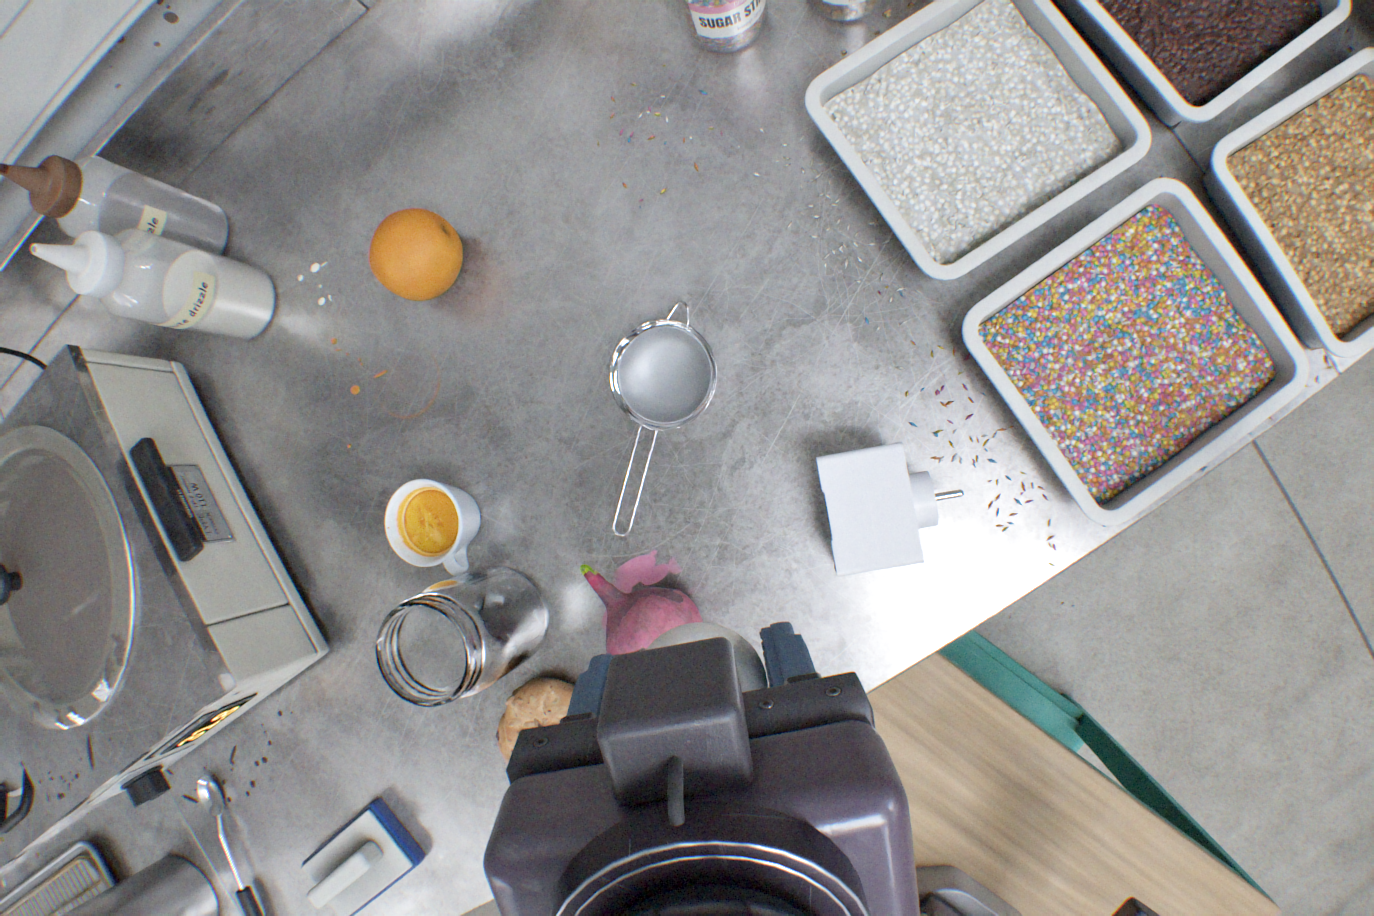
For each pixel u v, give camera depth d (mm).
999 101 486
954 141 491
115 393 521
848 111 504
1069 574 1332
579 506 561
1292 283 432
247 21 531
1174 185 446
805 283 532
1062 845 660
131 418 524
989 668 1215
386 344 592
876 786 150
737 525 540
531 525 568
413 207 589
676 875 134
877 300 522
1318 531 1244
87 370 505
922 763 686
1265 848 1251
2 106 416
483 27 579
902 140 497
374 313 594
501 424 573
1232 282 447
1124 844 649
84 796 496
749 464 538
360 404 596
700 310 545
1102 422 474
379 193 595
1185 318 463
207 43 524
